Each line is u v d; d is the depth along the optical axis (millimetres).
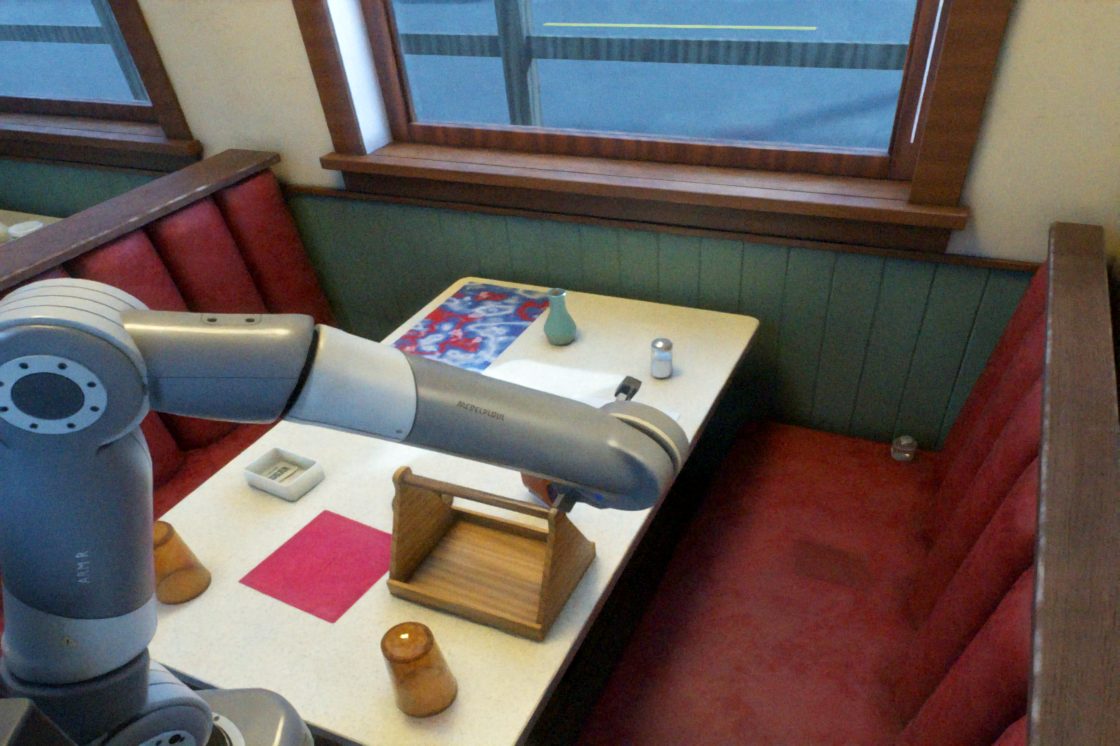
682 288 1794
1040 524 804
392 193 1928
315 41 1733
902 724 1206
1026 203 1401
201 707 691
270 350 517
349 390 540
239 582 1180
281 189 2064
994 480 1110
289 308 2071
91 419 489
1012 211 1419
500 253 1932
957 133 1358
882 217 1466
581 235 1807
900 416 1791
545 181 1695
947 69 1302
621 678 1333
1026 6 1219
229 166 1889
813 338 1746
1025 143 1341
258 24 1777
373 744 954
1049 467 868
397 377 556
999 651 789
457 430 579
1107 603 718
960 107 1331
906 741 1006
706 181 1617
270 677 1041
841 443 1782
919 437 1808
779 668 1315
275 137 1973
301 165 1999
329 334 546
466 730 961
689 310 1758
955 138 1365
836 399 1828
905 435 1819
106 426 497
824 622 1384
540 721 1735
